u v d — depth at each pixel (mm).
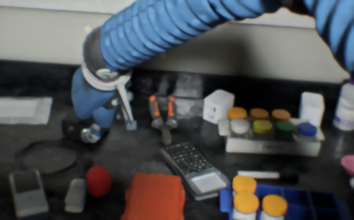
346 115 1225
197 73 1317
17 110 1217
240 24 1256
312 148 1127
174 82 1322
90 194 974
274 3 528
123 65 758
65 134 1145
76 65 1314
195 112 1278
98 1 1221
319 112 1233
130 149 1116
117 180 1017
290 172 1078
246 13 550
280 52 1289
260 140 1119
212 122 1240
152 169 1057
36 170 981
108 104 935
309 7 407
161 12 627
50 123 1190
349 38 349
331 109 1337
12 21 1276
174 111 1231
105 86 854
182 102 1320
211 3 557
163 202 892
